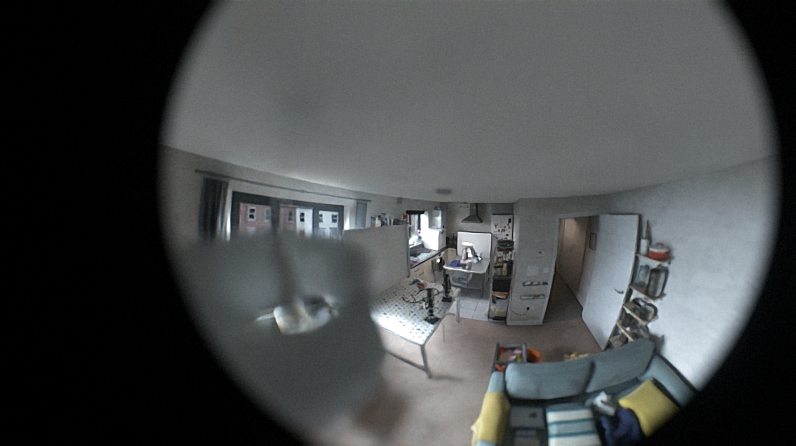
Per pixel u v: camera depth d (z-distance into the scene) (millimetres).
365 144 288
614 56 59
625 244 1012
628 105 106
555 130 220
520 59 100
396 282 1873
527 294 1780
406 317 1108
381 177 719
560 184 795
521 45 84
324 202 1427
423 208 4266
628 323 472
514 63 106
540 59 95
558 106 157
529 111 180
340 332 62
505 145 304
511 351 762
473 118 210
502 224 4004
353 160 406
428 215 4527
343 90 117
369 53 81
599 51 63
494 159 400
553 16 50
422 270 2860
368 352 79
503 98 161
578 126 192
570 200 1918
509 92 149
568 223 3436
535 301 1604
